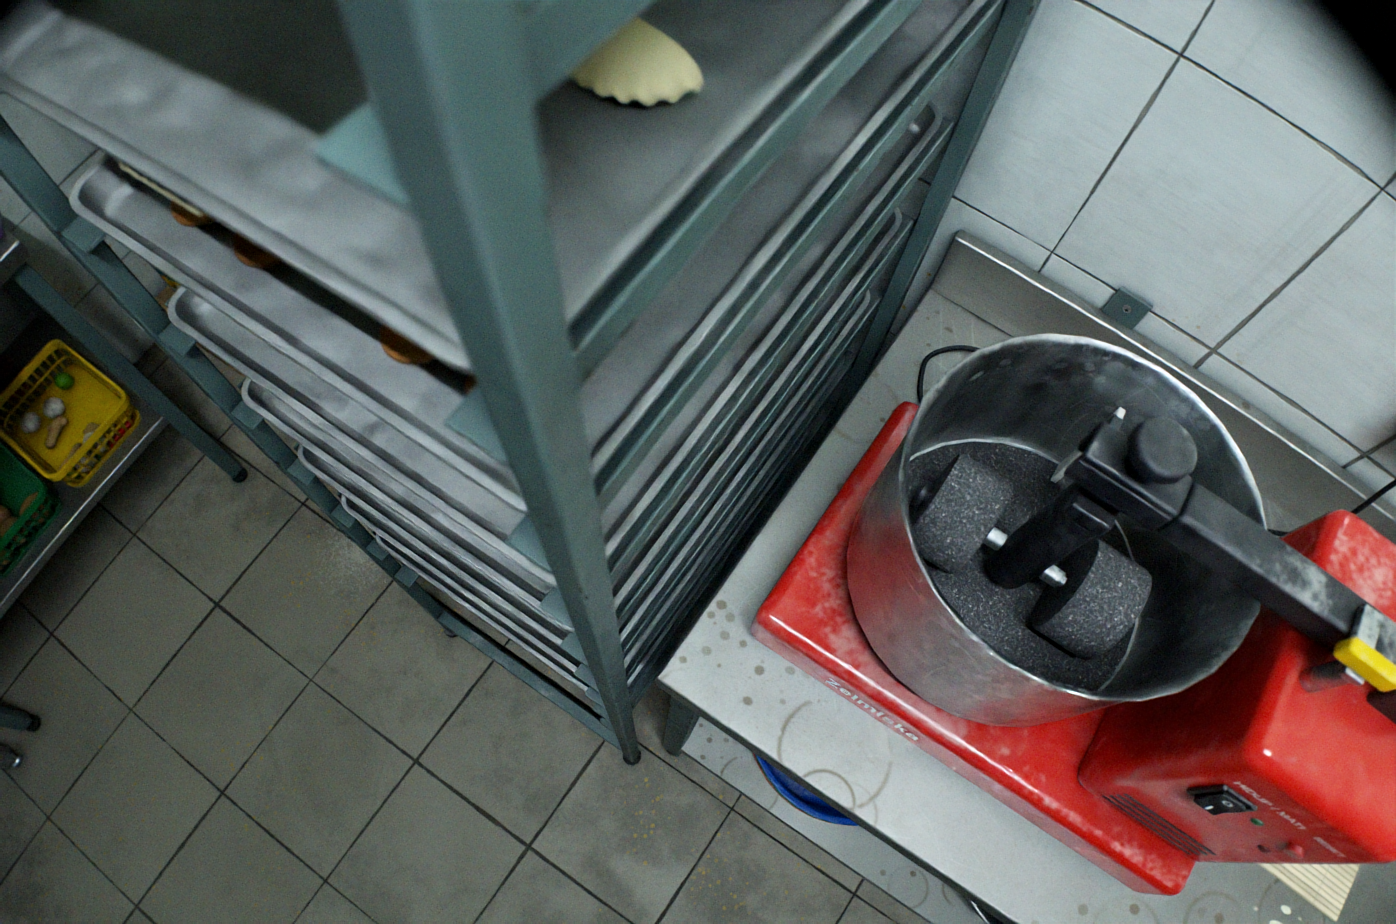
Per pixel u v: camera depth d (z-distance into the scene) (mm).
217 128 348
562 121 349
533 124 152
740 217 500
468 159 142
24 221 1408
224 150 344
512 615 974
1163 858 639
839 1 380
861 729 754
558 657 935
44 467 1379
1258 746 448
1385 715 448
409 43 118
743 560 804
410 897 1515
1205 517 452
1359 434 710
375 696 1633
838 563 714
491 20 124
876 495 604
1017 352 563
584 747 1609
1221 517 452
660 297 480
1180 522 456
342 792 1573
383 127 145
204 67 362
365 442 594
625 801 1578
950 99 709
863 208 670
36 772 1565
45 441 1421
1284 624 484
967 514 588
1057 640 609
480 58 128
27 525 1365
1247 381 755
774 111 357
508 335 196
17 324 1526
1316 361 683
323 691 1634
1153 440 433
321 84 357
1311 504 799
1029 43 617
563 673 1065
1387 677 397
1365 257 572
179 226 495
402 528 840
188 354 669
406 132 142
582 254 326
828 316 767
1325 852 472
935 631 533
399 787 1578
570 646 692
